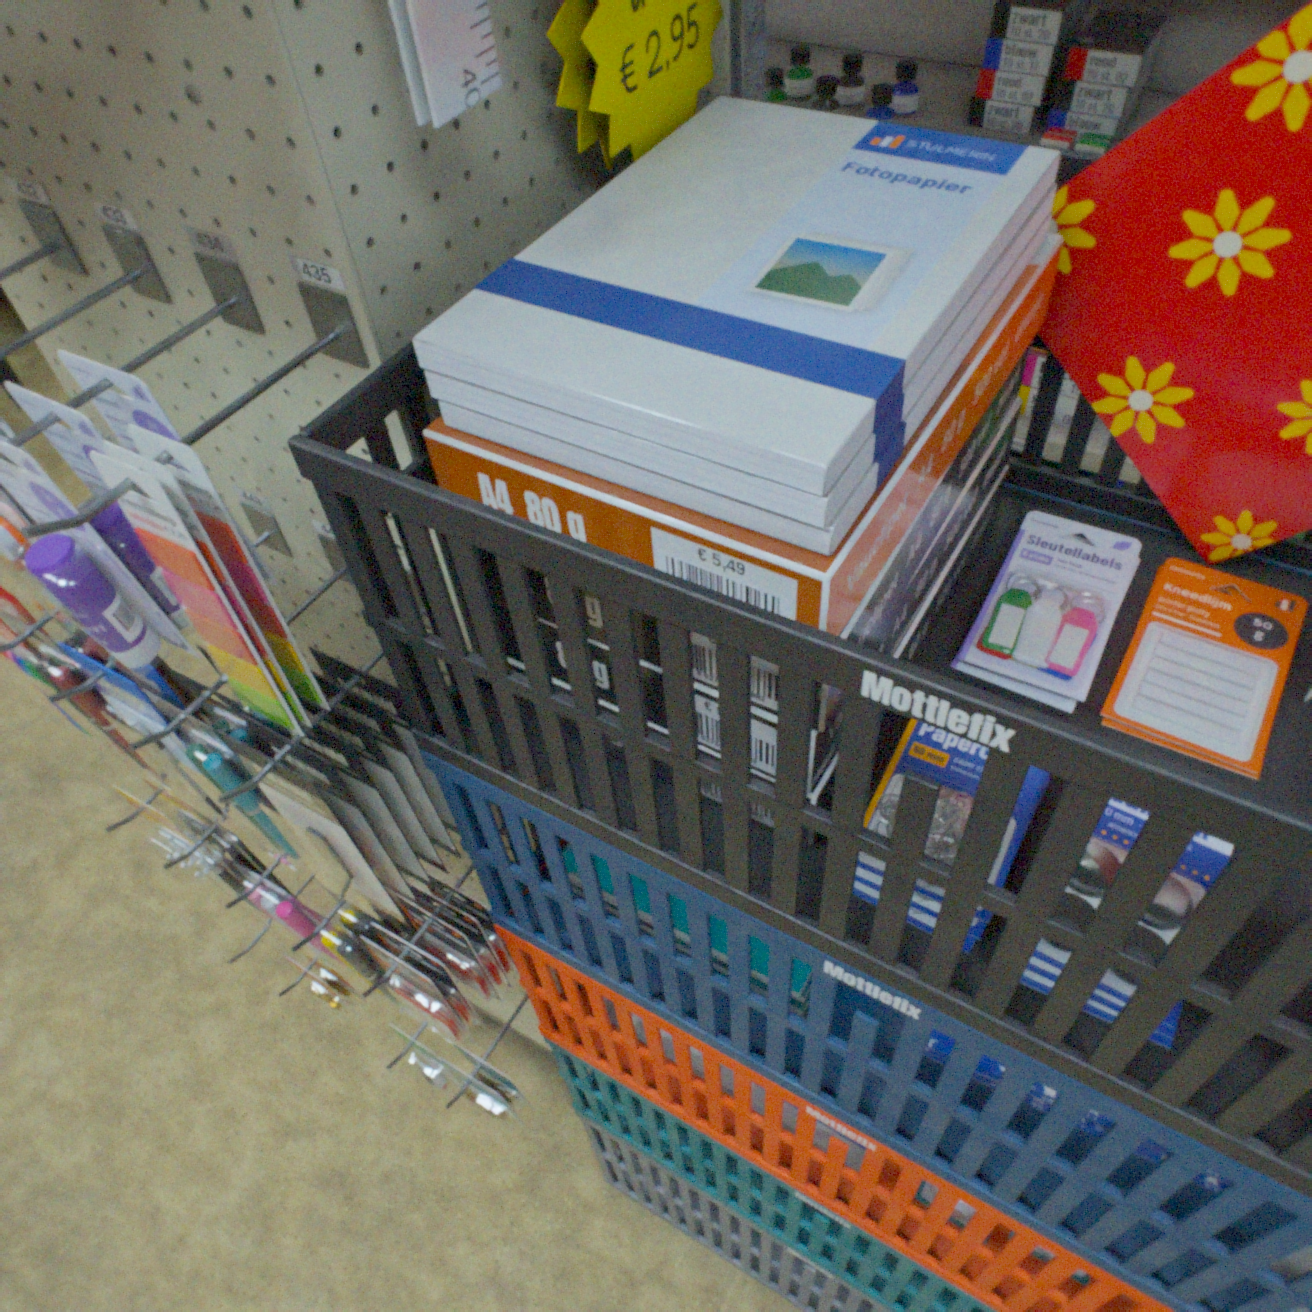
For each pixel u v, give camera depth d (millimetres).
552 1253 1365
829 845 442
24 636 668
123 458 447
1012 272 511
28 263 587
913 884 428
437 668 532
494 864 702
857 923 529
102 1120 1521
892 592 506
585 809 562
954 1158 671
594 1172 1426
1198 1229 514
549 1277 1347
